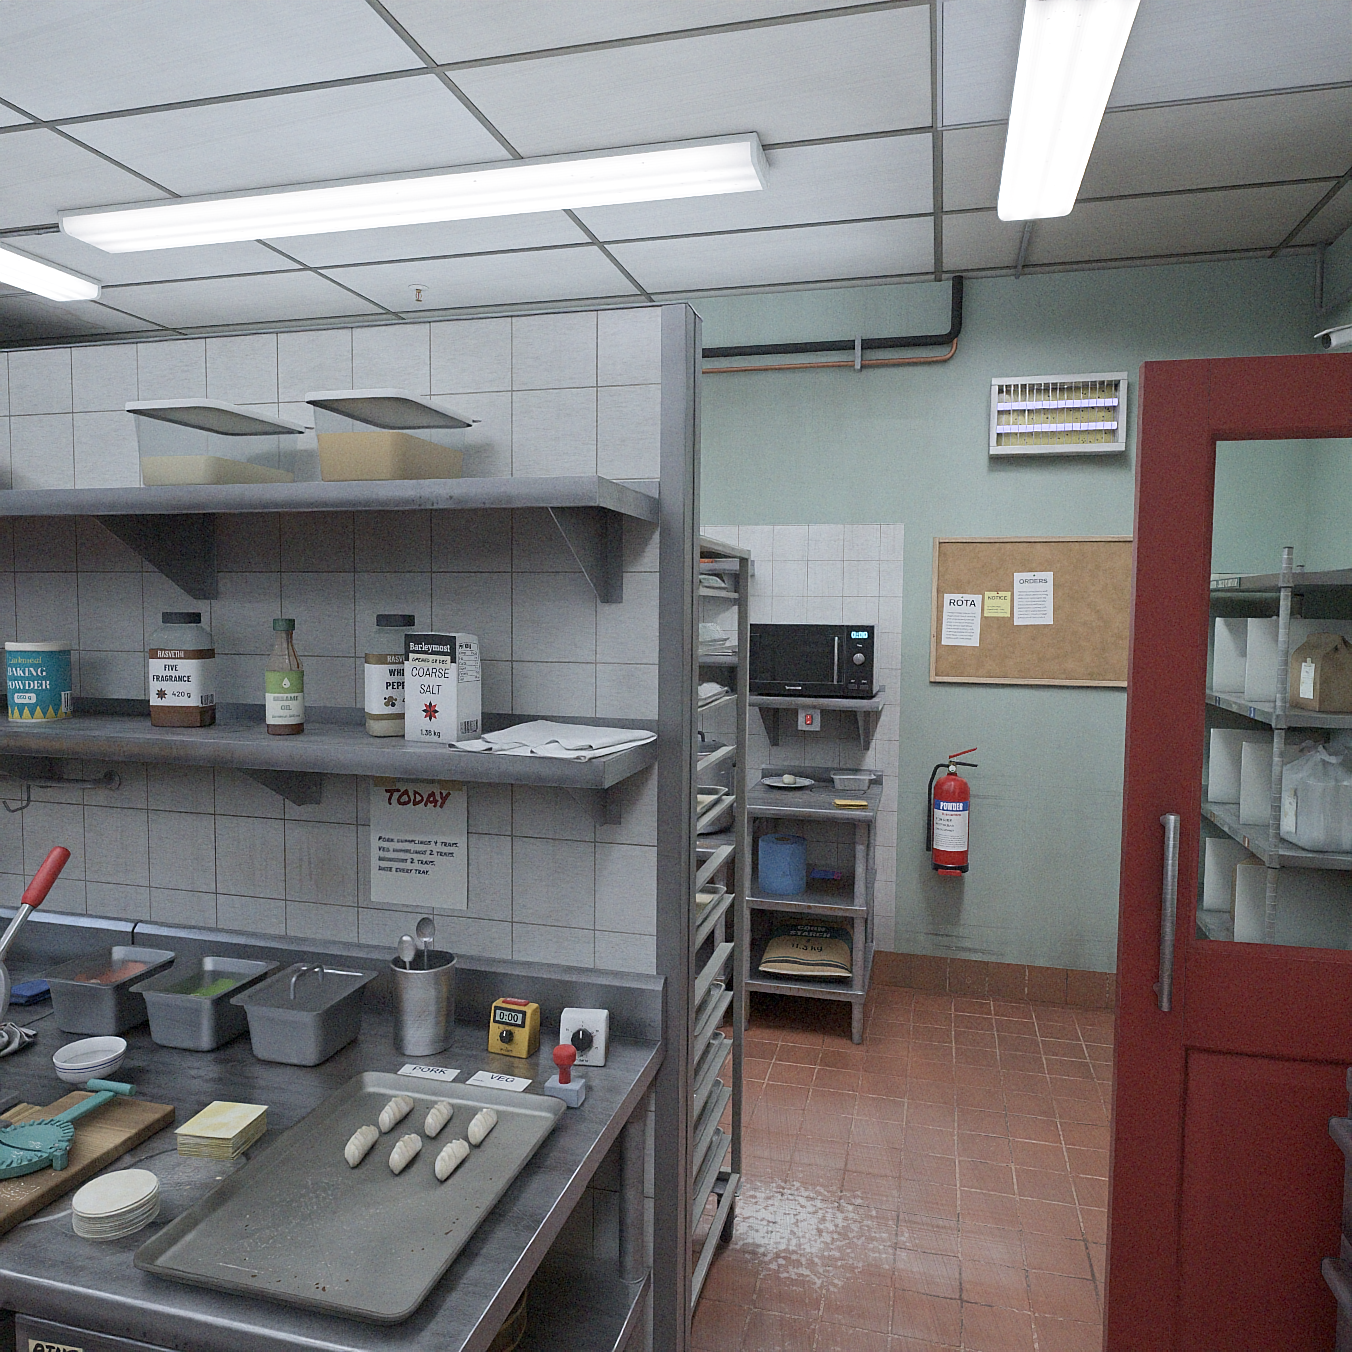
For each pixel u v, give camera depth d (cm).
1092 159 294.8
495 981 170.4
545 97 262.1
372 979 162.4
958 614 408.9
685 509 160.6
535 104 265.8
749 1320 225.2
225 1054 156.9
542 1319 154.9
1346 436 165.6
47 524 193.0
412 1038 156.4
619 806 165.8
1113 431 390.4
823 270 393.6
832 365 413.4
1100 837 401.4
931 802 417.6
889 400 412.5
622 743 152.1
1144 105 262.5
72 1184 120.2
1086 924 404.7
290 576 179.9
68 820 195.8
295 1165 125.8
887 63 244.5
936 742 415.6
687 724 165.5
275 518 180.0
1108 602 394.2
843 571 421.3
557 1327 153.2
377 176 309.8
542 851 170.4
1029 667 403.2
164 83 256.9
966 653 409.1
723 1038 247.1
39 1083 146.9
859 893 364.6
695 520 167.3
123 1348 102.0
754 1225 259.8
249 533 181.6
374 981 176.4
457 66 246.9
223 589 183.7
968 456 405.9
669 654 162.4
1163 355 385.5
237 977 170.7
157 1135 132.8
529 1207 117.7
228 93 261.6
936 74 248.5
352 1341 96.1
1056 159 278.9
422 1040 156.5
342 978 163.5
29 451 193.1
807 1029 381.5
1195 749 172.5
